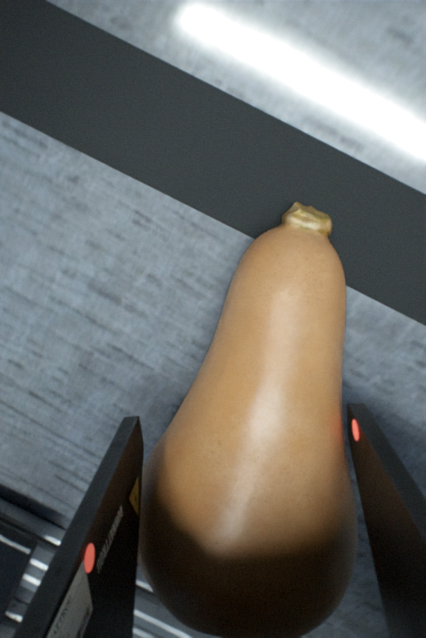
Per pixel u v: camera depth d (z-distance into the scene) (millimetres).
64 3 114
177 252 135
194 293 140
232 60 113
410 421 144
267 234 111
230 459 100
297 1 106
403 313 131
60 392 164
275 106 115
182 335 146
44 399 167
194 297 140
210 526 97
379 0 103
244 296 108
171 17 112
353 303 132
